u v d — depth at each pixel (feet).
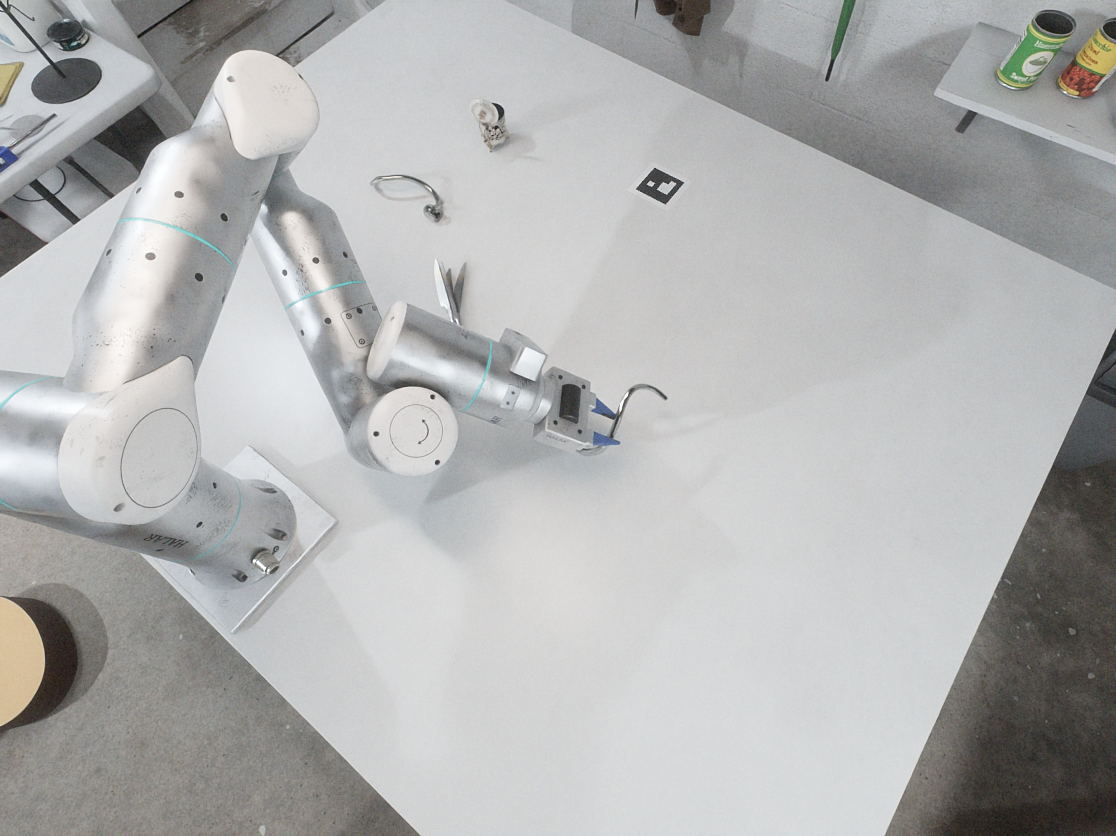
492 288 3.416
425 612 2.685
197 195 1.852
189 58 6.947
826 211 3.607
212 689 5.301
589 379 3.161
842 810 2.352
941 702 2.503
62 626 5.405
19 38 5.080
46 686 5.035
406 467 2.102
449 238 3.572
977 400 3.072
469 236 3.576
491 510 2.875
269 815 4.904
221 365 3.235
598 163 3.804
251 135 1.978
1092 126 3.815
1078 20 3.965
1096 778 4.918
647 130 3.917
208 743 5.127
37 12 5.076
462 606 2.693
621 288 3.400
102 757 5.100
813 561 2.750
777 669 2.564
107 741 5.149
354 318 2.346
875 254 3.468
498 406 2.309
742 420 3.048
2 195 4.646
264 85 2.026
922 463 2.937
